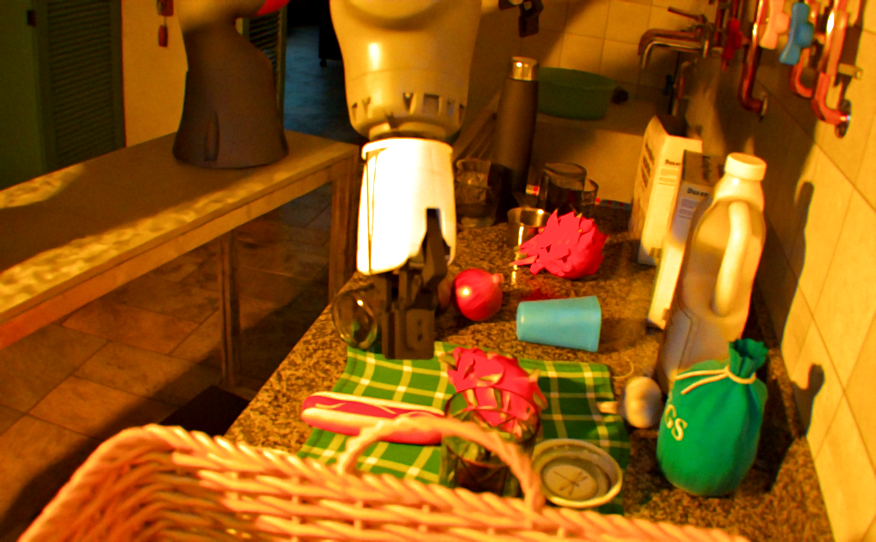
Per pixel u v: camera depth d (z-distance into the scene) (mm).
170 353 2413
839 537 547
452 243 582
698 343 805
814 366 712
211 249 3152
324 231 3436
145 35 3066
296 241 3312
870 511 502
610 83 2373
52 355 2307
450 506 375
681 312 824
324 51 6796
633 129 2252
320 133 4871
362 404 742
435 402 810
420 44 583
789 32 717
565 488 688
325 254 3217
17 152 2777
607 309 1049
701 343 804
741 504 693
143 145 1501
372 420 725
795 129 941
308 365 852
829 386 657
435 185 581
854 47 729
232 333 1955
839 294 679
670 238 953
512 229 1187
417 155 580
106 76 3039
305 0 9504
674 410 699
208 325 2597
